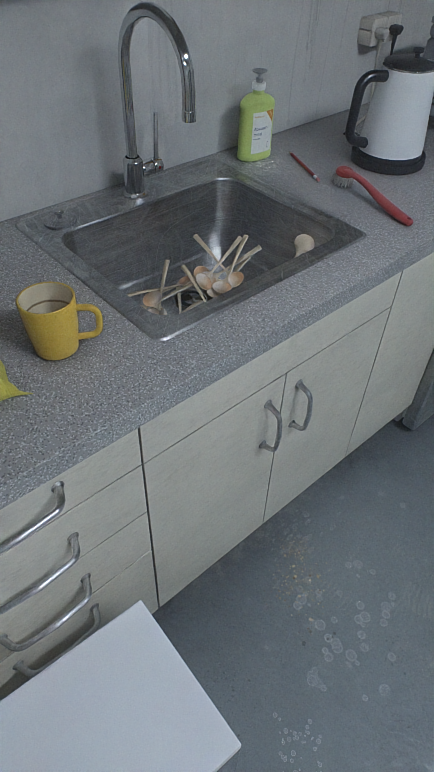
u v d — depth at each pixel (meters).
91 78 1.072
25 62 0.977
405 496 1.732
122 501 0.928
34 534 0.812
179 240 1.286
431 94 1.232
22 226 1.083
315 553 1.582
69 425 0.720
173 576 1.256
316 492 1.733
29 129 1.045
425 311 1.416
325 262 1.026
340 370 1.253
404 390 1.676
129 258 1.214
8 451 0.687
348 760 1.227
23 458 0.680
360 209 1.182
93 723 0.859
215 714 0.872
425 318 1.445
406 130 1.255
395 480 1.775
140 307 0.906
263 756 1.228
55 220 1.091
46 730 0.851
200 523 1.195
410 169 1.307
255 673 1.348
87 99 1.089
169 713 0.871
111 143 1.176
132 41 1.087
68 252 1.022
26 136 1.048
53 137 1.084
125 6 1.042
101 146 1.164
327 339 1.118
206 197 1.277
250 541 1.604
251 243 1.319
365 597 1.493
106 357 0.818
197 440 0.986
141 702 0.881
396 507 1.702
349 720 1.283
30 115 1.032
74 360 0.812
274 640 1.405
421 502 1.718
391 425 1.947
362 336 1.231
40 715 0.866
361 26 1.483
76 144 1.124
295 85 1.447
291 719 1.280
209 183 1.262
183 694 0.891
